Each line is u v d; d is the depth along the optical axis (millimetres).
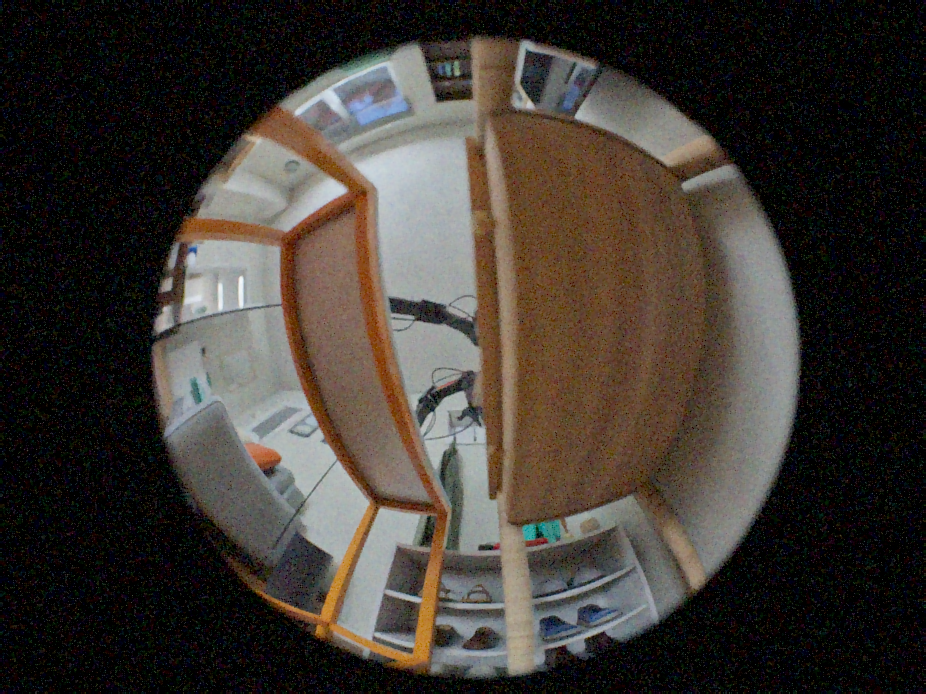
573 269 168
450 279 1856
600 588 183
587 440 230
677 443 255
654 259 154
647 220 138
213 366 767
